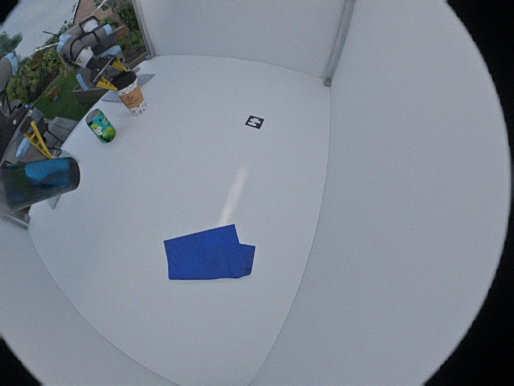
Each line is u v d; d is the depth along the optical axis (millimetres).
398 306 65
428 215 73
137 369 181
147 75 653
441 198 61
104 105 598
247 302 290
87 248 335
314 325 168
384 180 155
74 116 1818
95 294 281
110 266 319
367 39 216
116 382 104
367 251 146
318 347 126
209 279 303
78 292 275
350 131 303
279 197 386
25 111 98
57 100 2300
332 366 81
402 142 128
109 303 275
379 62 179
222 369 215
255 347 241
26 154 263
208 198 391
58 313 176
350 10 282
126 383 117
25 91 2839
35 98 3247
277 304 284
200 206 384
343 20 331
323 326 148
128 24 3978
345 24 344
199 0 451
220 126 486
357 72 288
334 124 435
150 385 146
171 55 762
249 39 582
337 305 149
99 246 339
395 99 142
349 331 101
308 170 414
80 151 485
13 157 1764
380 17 134
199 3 465
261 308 283
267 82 586
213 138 467
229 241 346
